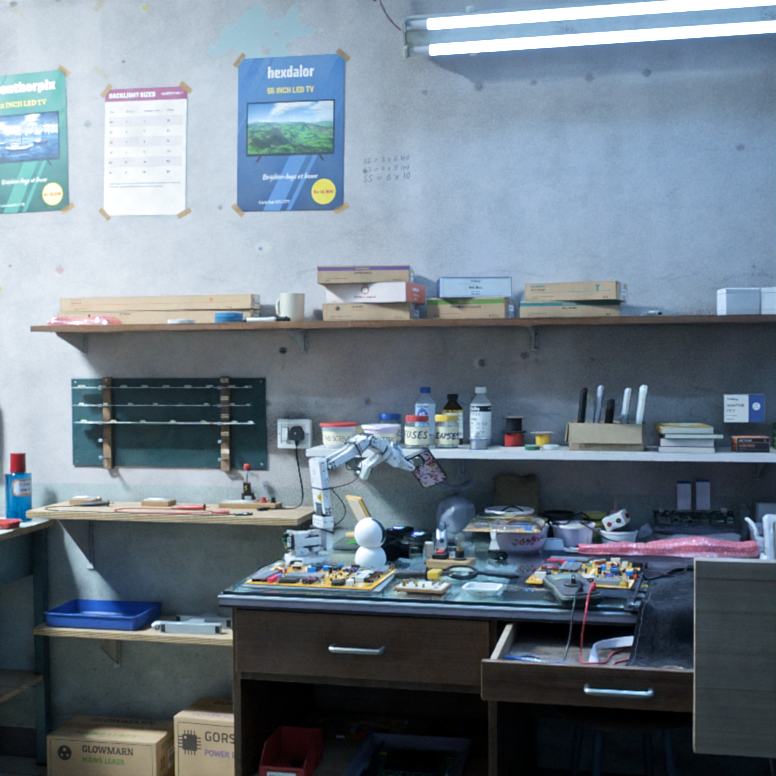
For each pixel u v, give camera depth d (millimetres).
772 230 3017
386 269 3051
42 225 3516
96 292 3480
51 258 3512
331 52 3284
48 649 3523
